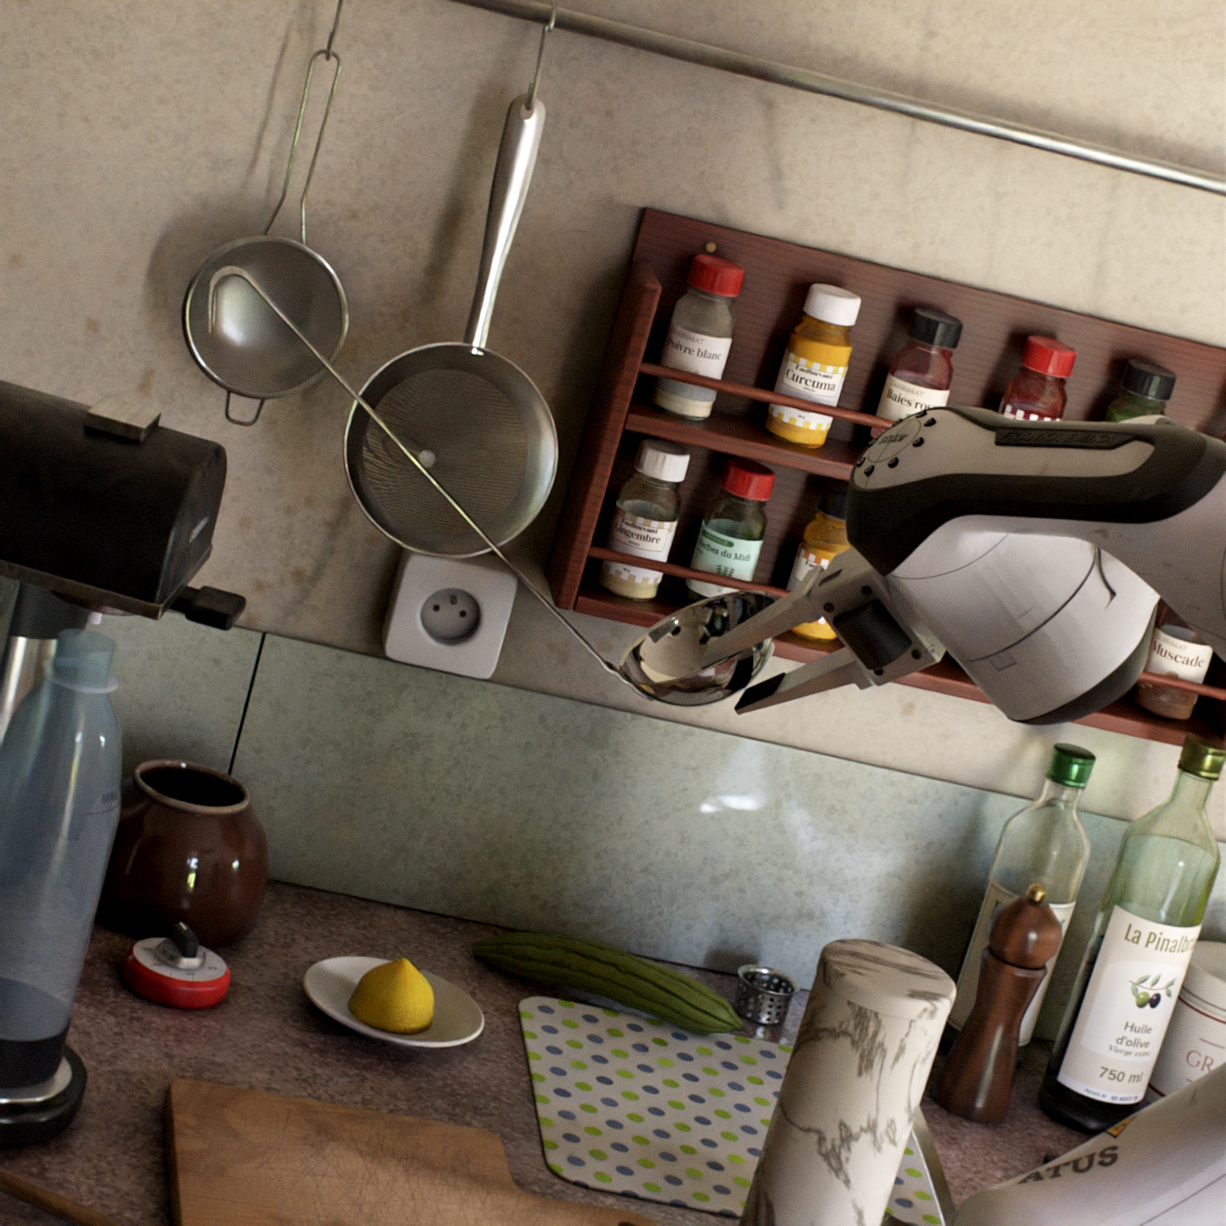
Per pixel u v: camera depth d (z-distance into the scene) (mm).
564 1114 2328
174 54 2386
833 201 2464
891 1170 2164
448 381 2412
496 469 2432
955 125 2409
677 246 2453
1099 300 2506
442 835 2574
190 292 2375
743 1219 2193
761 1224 2173
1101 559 1885
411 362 2379
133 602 1974
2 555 1975
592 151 2436
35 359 2441
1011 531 1803
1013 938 2463
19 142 2394
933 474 1836
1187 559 1705
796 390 2444
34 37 2373
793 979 2584
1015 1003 2481
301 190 2424
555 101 2422
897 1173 2379
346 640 2527
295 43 2392
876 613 2037
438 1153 2187
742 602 2212
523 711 2551
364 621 2524
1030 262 2492
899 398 2458
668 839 2593
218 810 2417
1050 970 2576
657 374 2414
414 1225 2091
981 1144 2465
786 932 2626
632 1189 2252
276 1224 2048
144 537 1966
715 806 2589
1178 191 2487
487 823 2575
